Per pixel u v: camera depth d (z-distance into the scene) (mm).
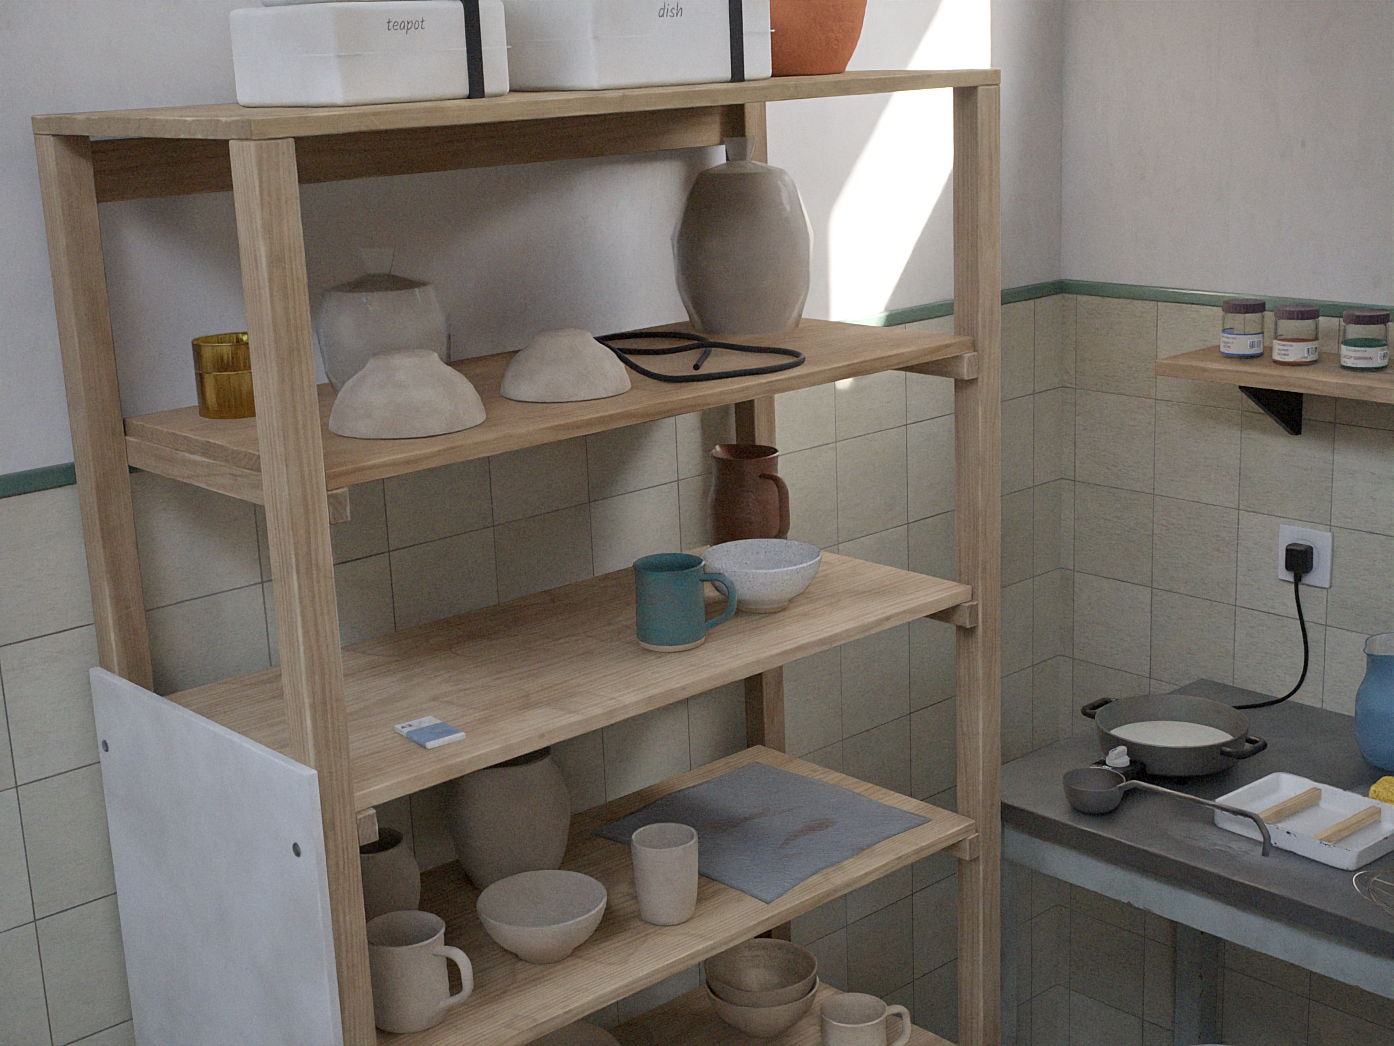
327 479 1638
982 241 2169
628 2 1881
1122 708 2665
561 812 2183
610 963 2019
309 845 1675
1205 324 2817
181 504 2024
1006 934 2584
